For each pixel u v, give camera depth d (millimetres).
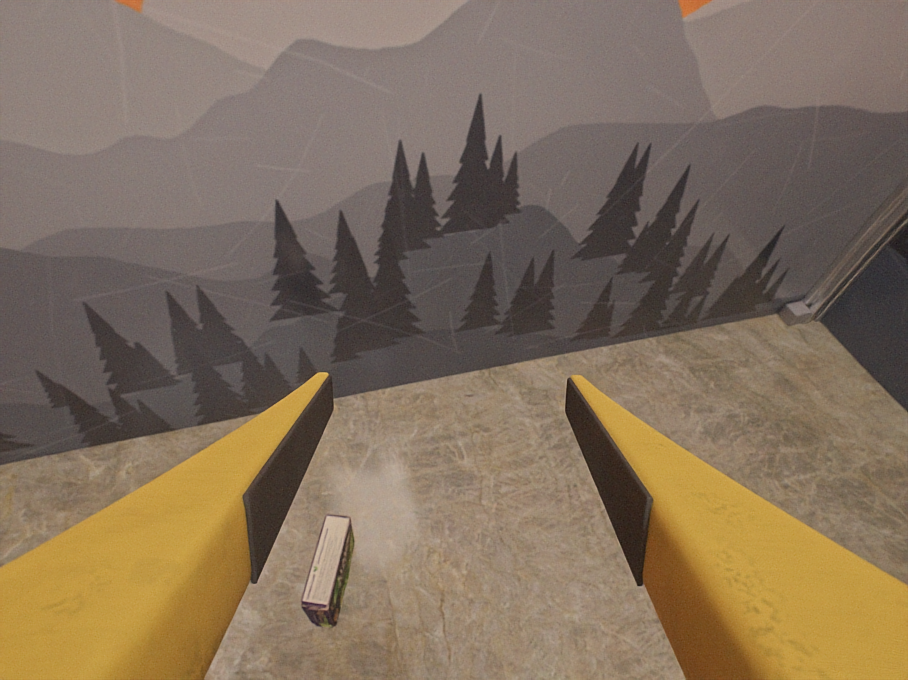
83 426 639
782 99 553
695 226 666
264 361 638
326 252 539
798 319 864
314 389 157
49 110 384
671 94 511
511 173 528
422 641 557
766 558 85
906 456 735
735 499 102
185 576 82
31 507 622
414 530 628
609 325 783
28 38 354
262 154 446
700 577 85
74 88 377
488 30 421
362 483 660
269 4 369
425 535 625
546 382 774
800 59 523
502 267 626
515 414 736
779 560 85
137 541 87
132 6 352
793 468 711
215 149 433
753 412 764
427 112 457
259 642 549
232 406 687
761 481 697
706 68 501
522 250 614
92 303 512
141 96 391
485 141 493
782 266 788
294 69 404
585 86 480
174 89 393
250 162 449
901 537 664
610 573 612
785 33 497
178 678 80
